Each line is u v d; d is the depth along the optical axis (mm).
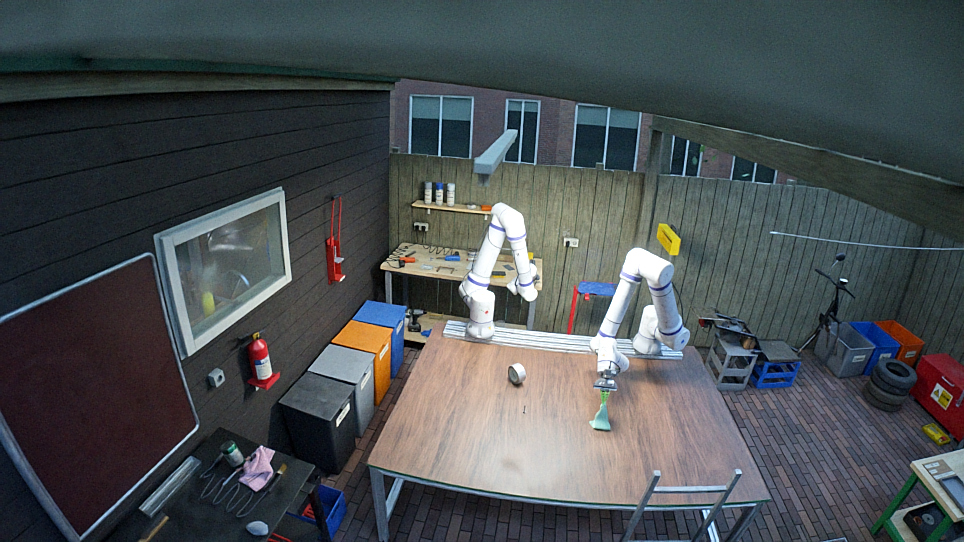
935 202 566
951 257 2293
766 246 3196
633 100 625
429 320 3850
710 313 2927
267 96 1964
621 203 3440
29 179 809
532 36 111
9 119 733
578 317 3725
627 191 3409
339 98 2750
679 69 104
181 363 1419
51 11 157
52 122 873
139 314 1192
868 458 1755
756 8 95
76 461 828
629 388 2058
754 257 3241
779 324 3280
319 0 122
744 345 2863
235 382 1766
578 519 1855
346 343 2742
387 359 2941
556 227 3608
